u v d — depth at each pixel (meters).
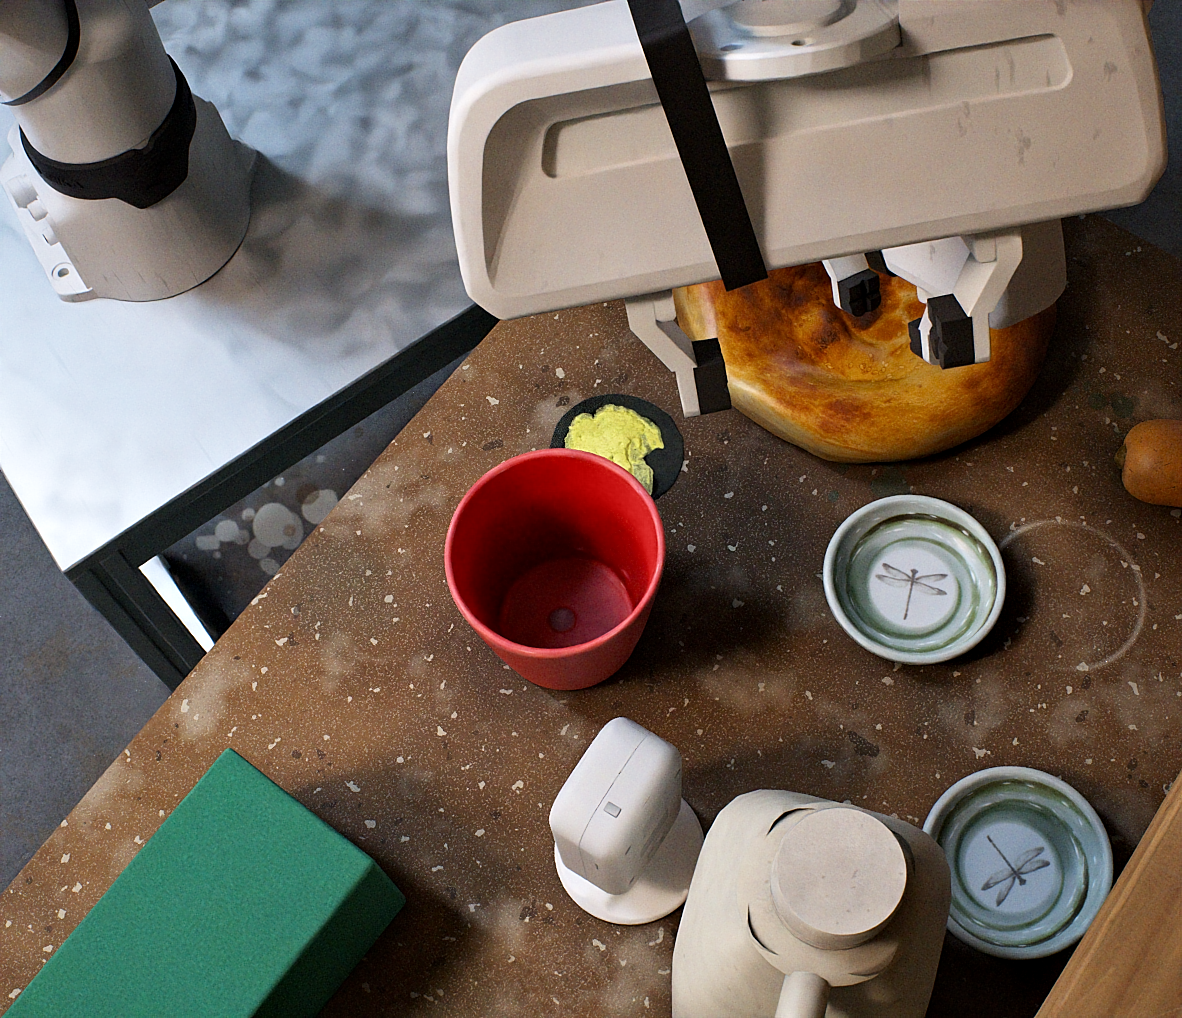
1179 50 2.114
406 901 0.724
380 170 1.099
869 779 0.741
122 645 1.767
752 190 0.393
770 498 0.813
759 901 0.489
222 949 0.629
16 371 1.035
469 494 0.715
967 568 0.778
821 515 0.807
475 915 0.720
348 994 0.704
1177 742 0.740
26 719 1.729
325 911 0.635
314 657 0.784
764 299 0.832
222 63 1.158
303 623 0.793
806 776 0.743
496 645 0.683
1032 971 0.693
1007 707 0.754
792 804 0.526
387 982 0.706
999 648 0.768
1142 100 0.384
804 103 0.384
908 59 0.378
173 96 0.955
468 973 0.707
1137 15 0.372
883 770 0.742
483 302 0.407
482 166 0.380
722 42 0.378
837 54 0.362
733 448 0.828
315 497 1.844
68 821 0.749
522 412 0.845
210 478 0.992
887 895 0.459
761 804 0.539
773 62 0.363
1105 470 0.811
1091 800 0.729
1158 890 0.320
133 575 1.019
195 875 0.644
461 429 0.842
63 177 0.948
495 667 0.777
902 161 0.391
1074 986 0.312
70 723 1.725
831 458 0.803
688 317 0.836
